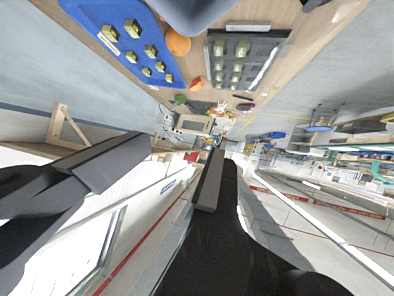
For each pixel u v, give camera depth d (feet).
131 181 3.378
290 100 5.593
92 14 1.036
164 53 1.345
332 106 5.434
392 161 7.810
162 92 2.503
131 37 1.207
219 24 0.928
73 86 1.542
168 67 1.592
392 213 11.591
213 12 0.569
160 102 3.226
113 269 4.065
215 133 7.038
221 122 4.781
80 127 1.767
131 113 2.576
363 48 2.720
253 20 0.857
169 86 1.994
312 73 3.727
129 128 2.662
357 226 12.373
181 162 7.744
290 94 5.100
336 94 4.531
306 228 10.114
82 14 1.035
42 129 1.409
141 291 3.176
